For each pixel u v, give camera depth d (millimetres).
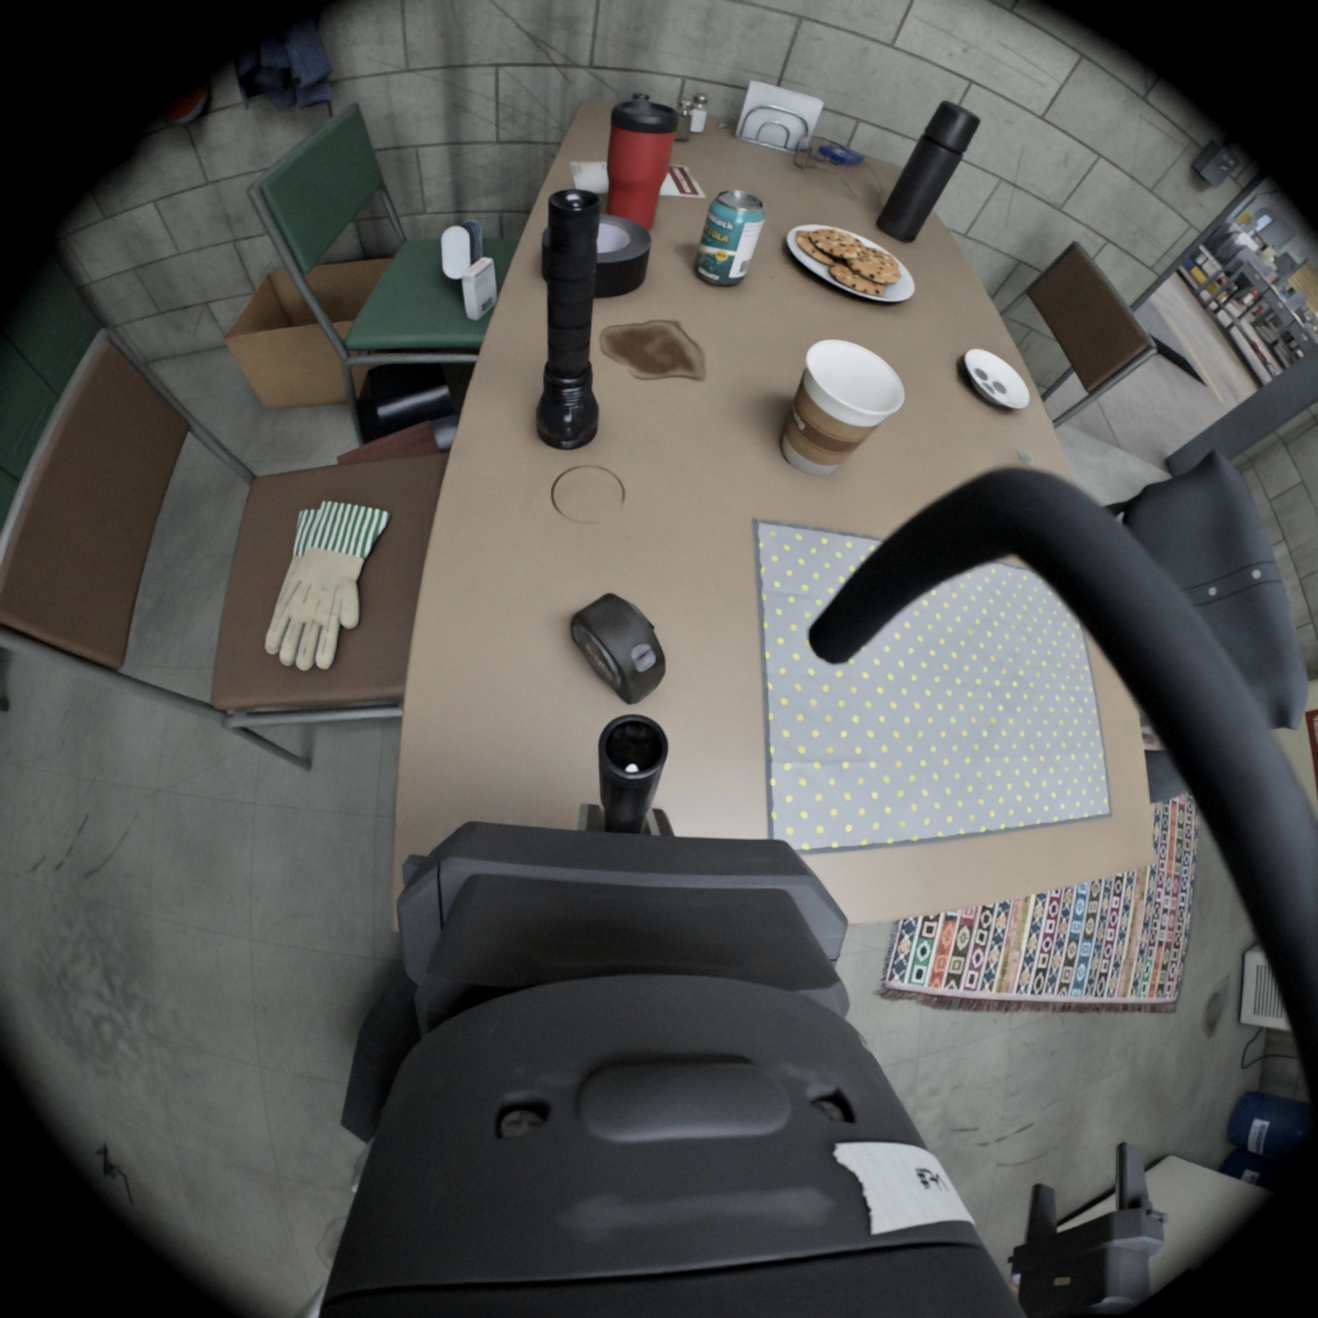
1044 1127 1035
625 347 498
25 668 851
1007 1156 998
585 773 382
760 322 549
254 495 674
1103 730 485
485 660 390
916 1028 1071
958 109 448
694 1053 53
